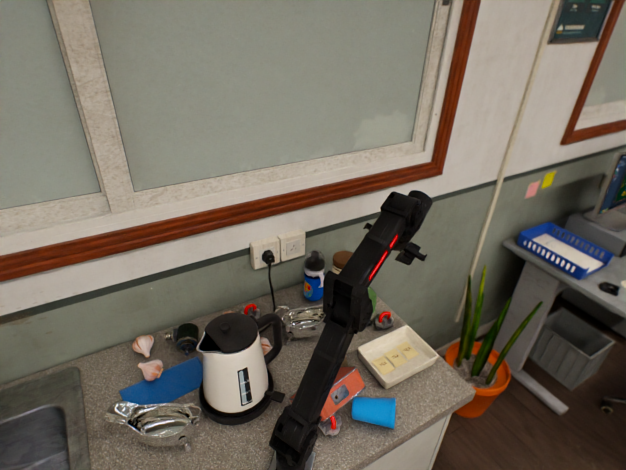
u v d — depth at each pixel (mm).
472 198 1693
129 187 954
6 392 976
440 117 1353
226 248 1165
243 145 1063
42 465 1003
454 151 1481
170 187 1010
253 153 1089
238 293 1274
